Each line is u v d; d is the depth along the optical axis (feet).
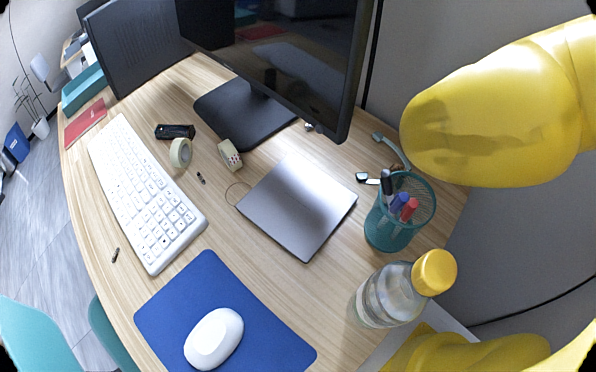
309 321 1.032
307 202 1.320
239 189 1.424
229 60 1.409
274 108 1.731
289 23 0.888
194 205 1.301
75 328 2.614
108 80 1.754
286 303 1.082
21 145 4.753
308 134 1.643
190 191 1.420
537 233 1.136
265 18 0.966
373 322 0.714
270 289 1.119
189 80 2.067
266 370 0.887
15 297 2.424
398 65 1.371
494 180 0.381
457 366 0.584
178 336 0.953
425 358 0.855
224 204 1.372
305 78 1.020
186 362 0.880
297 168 1.438
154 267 1.114
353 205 1.357
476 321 2.272
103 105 1.940
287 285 1.130
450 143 0.456
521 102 0.251
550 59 0.209
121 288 1.070
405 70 1.358
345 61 0.813
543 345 0.306
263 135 1.591
